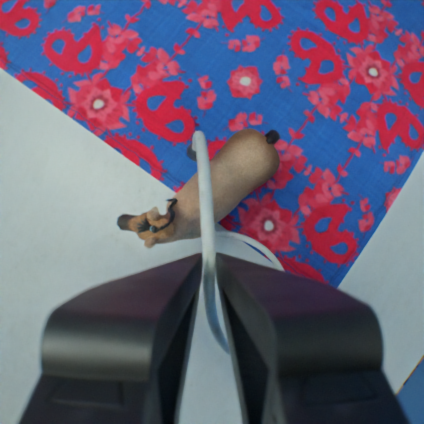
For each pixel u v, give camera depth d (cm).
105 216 26.5
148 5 26.2
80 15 25.9
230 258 11.7
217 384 27.2
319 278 27.4
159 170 26.5
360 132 27.3
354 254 27.5
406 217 27.8
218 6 26.5
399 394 27.8
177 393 8.4
